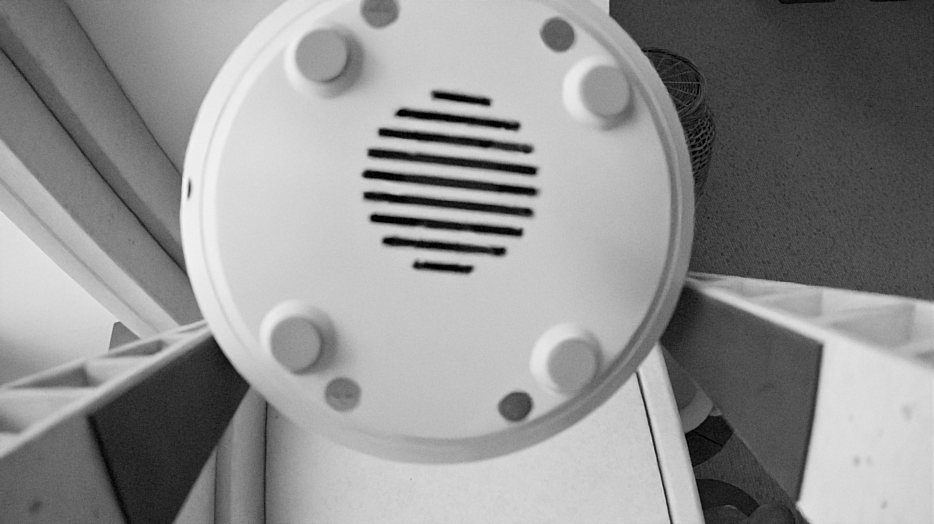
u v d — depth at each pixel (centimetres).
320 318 7.5
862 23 198.1
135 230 33.7
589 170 7.8
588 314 8.0
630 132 7.8
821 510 5.4
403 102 7.4
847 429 5.0
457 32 7.3
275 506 41.5
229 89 7.4
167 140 35.6
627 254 8.0
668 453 39.8
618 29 8.0
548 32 7.5
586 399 8.5
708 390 8.5
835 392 5.3
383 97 7.3
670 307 8.6
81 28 26.9
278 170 7.3
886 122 166.4
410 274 7.7
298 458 43.5
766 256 146.0
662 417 41.4
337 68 6.9
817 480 5.5
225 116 7.3
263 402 46.1
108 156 29.6
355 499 41.2
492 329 7.9
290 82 7.2
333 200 7.4
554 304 7.9
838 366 5.2
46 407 5.7
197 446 7.7
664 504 37.8
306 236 7.5
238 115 7.1
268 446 44.4
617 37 7.9
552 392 8.1
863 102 172.7
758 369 6.9
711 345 8.4
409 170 7.5
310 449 43.8
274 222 7.4
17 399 5.6
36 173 24.5
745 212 154.7
